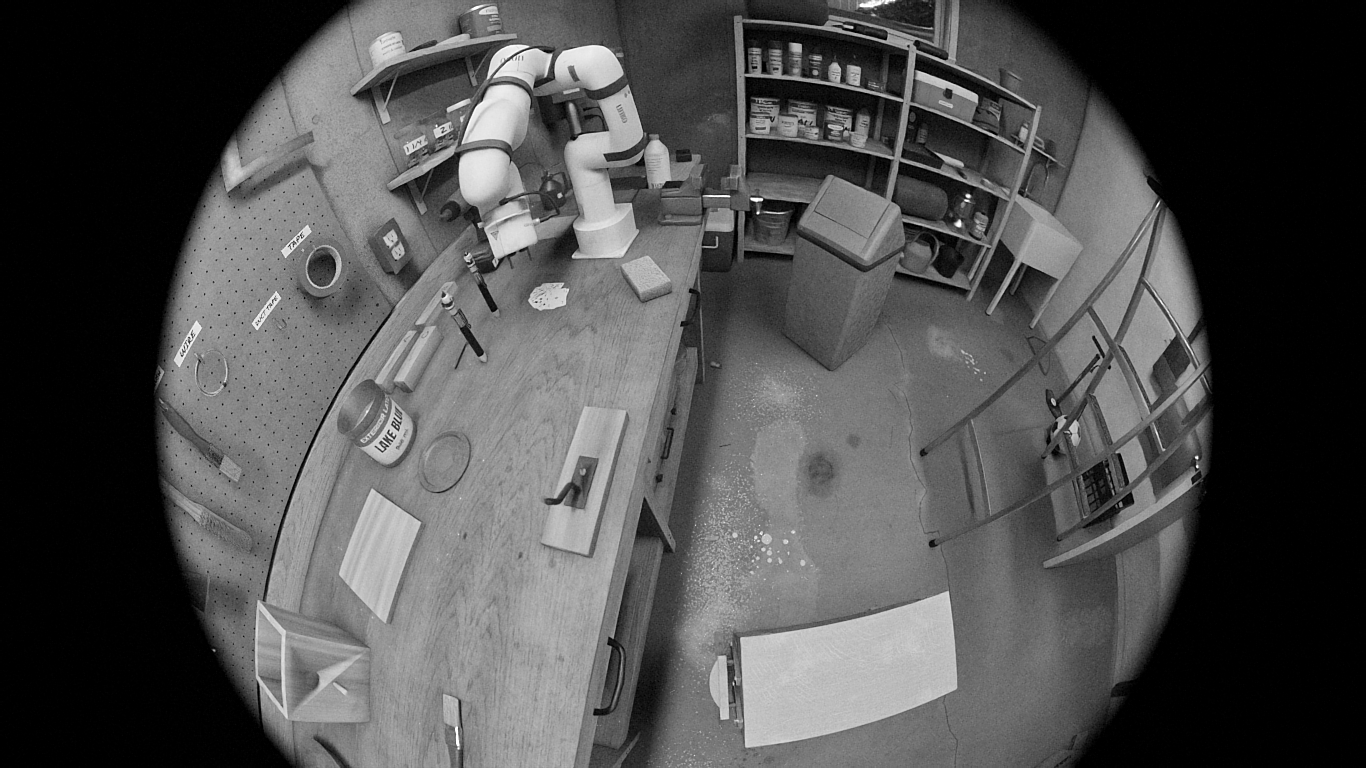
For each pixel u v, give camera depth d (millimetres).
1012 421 1383
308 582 346
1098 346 954
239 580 181
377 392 424
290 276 307
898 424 1456
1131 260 666
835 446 1429
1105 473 846
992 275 2057
